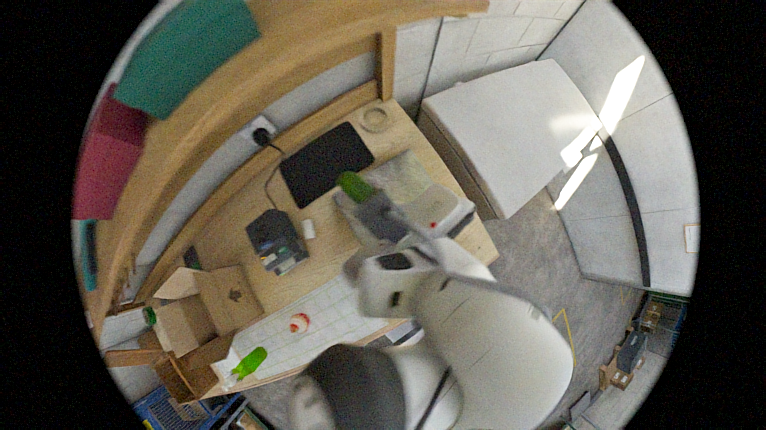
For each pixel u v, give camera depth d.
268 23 0.121
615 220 0.850
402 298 0.160
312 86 0.434
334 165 0.574
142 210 0.114
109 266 0.100
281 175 0.577
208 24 0.069
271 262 0.460
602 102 0.586
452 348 0.111
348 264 0.265
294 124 0.497
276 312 0.543
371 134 0.586
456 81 0.788
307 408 0.070
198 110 0.113
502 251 1.449
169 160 0.111
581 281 1.417
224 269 0.467
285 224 0.508
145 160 0.110
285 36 0.118
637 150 0.497
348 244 0.561
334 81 0.462
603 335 1.348
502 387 0.074
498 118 0.636
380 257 0.161
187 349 0.340
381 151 0.582
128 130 0.086
